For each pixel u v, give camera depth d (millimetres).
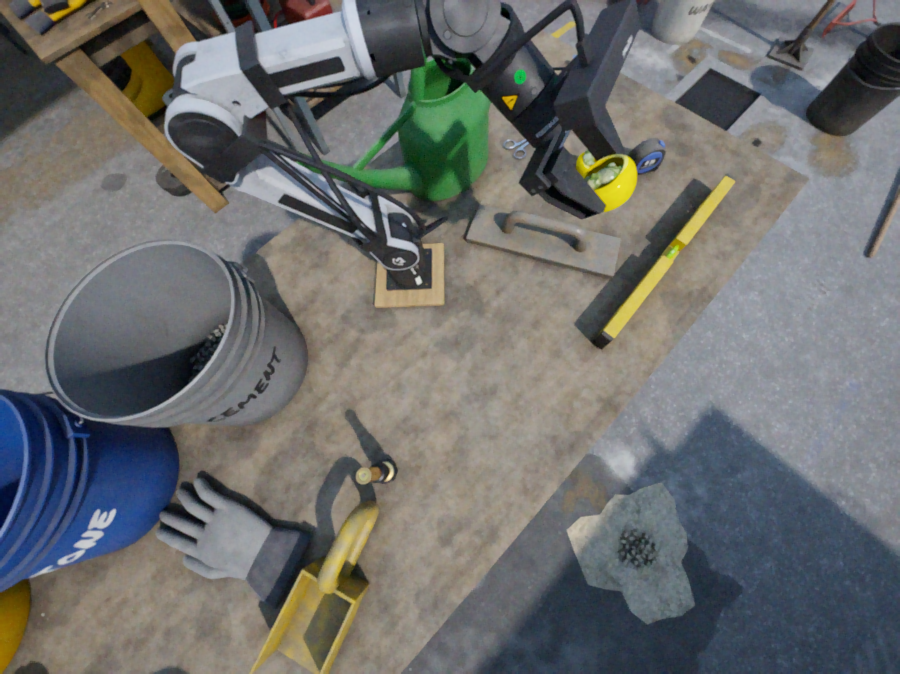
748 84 1903
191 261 516
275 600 514
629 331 640
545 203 741
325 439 603
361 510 478
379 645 503
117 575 547
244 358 461
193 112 288
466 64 615
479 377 626
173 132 301
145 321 551
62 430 438
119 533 507
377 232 511
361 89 386
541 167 326
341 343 659
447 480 572
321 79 305
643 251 693
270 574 521
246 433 612
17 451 533
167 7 1168
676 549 1202
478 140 677
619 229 712
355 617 515
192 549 533
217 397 446
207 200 1703
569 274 684
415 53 294
